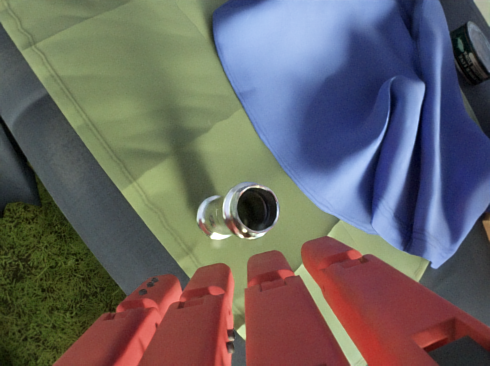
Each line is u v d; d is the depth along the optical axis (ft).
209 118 0.541
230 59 0.571
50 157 0.431
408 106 0.607
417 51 0.777
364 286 0.174
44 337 2.167
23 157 2.190
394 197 0.625
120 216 0.453
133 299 0.263
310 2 0.580
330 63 0.651
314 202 0.582
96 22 0.489
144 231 0.464
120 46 0.501
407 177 0.665
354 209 0.622
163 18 0.545
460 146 0.802
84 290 2.428
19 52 0.426
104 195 0.449
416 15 0.843
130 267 0.451
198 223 0.461
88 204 0.440
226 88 0.569
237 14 0.544
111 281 2.541
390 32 0.817
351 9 0.693
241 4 0.620
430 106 0.687
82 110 0.455
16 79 0.420
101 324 0.207
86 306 2.358
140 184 0.470
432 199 0.623
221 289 0.260
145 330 0.213
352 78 0.682
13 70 0.419
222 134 0.545
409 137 0.610
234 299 0.496
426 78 0.719
